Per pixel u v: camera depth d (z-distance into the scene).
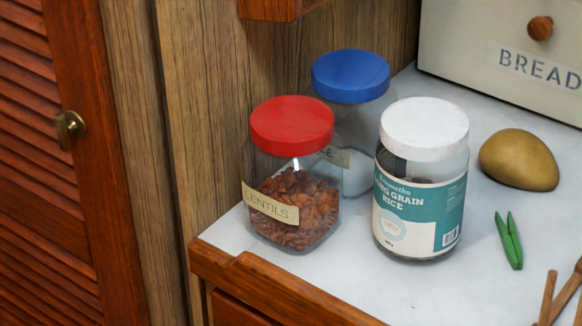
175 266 0.971
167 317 1.021
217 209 0.923
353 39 1.016
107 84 0.855
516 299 0.839
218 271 0.883
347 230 0.914
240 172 0.932
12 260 1.168
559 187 0.959
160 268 0.977
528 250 0.888
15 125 0.988
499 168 0.947
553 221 0.919
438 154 0.797
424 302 0.838
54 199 1.012
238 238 0.907
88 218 0.982
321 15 0.946
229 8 0.821
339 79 0.893
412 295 0.845
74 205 0.998
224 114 0.874
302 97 0.870
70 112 0.893
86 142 0.907
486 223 0.918
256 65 0.886
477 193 0.954
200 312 0.972
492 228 0.912
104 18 0.817
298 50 0.936
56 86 0.903
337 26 0.979
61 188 0.989
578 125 1.023
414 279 0.860
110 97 0.864
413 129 0.811
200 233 0.914
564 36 0.978
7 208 1.091
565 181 0.966
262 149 0.834
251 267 0.848
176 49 0.784
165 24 0.770
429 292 0.847
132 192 0.935
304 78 0.964
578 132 1.032
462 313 0.827
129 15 0.793
